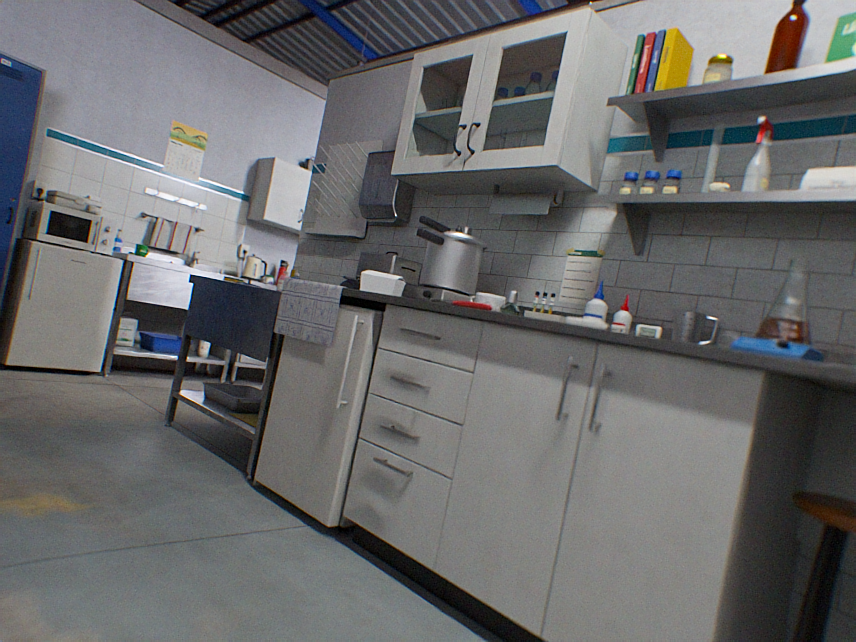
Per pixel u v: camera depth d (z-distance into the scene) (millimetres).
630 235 2084
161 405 3756
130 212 4795
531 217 2502
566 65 2118
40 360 3979
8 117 3851
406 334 2022
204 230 5230
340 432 2165
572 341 1577
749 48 1992
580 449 1518
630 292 2151
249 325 2767
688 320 1846
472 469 1746
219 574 1726
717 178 1999
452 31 8273
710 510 1291
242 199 5433
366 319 2156
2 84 3819
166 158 4927
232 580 1706
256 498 2413
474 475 1738
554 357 1607
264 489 2542
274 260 5741
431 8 7928
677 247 2058
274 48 10330
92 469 2376
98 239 4252
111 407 3447
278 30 9553
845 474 1594
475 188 2625
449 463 1809
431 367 1919
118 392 3885
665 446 1374
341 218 3420
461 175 2459
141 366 5023
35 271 3852
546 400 1606
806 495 1329
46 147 4353
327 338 2273
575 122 2125
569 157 2130
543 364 1628
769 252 1858
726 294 1927
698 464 1320
